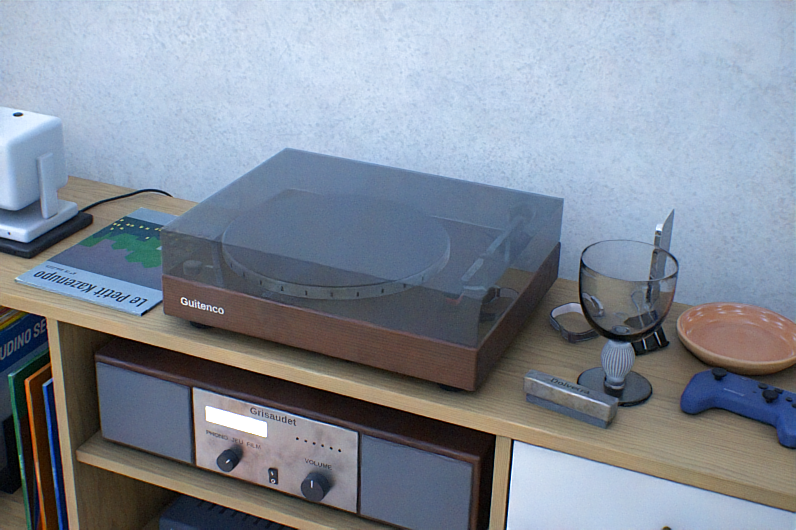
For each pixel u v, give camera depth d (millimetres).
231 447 1584
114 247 1721
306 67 1786
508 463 1377
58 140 1734
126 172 2002
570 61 1618
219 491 1604
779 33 1494
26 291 1600
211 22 1822
